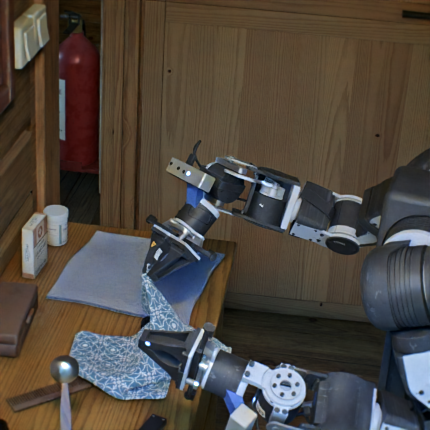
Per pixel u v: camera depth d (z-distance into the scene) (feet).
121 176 10.756
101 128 10.678
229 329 10.784
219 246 6.786
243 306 11.057
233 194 5.576
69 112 10.844
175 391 5.374
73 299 6.069
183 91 10.058
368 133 10.067
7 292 5.847
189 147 10.314
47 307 6.007
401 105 9.907
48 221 6.572
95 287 6.213
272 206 5.515
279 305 11.009
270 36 9.732
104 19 10.152
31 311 5.756
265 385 4.249
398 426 4.228
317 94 9.941
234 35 9.761
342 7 9.532
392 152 10.130
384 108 9.937
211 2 9.630
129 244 6.707
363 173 10.258
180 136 10.271
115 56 10.159
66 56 10.607
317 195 5.520
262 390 4.267
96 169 11.109
